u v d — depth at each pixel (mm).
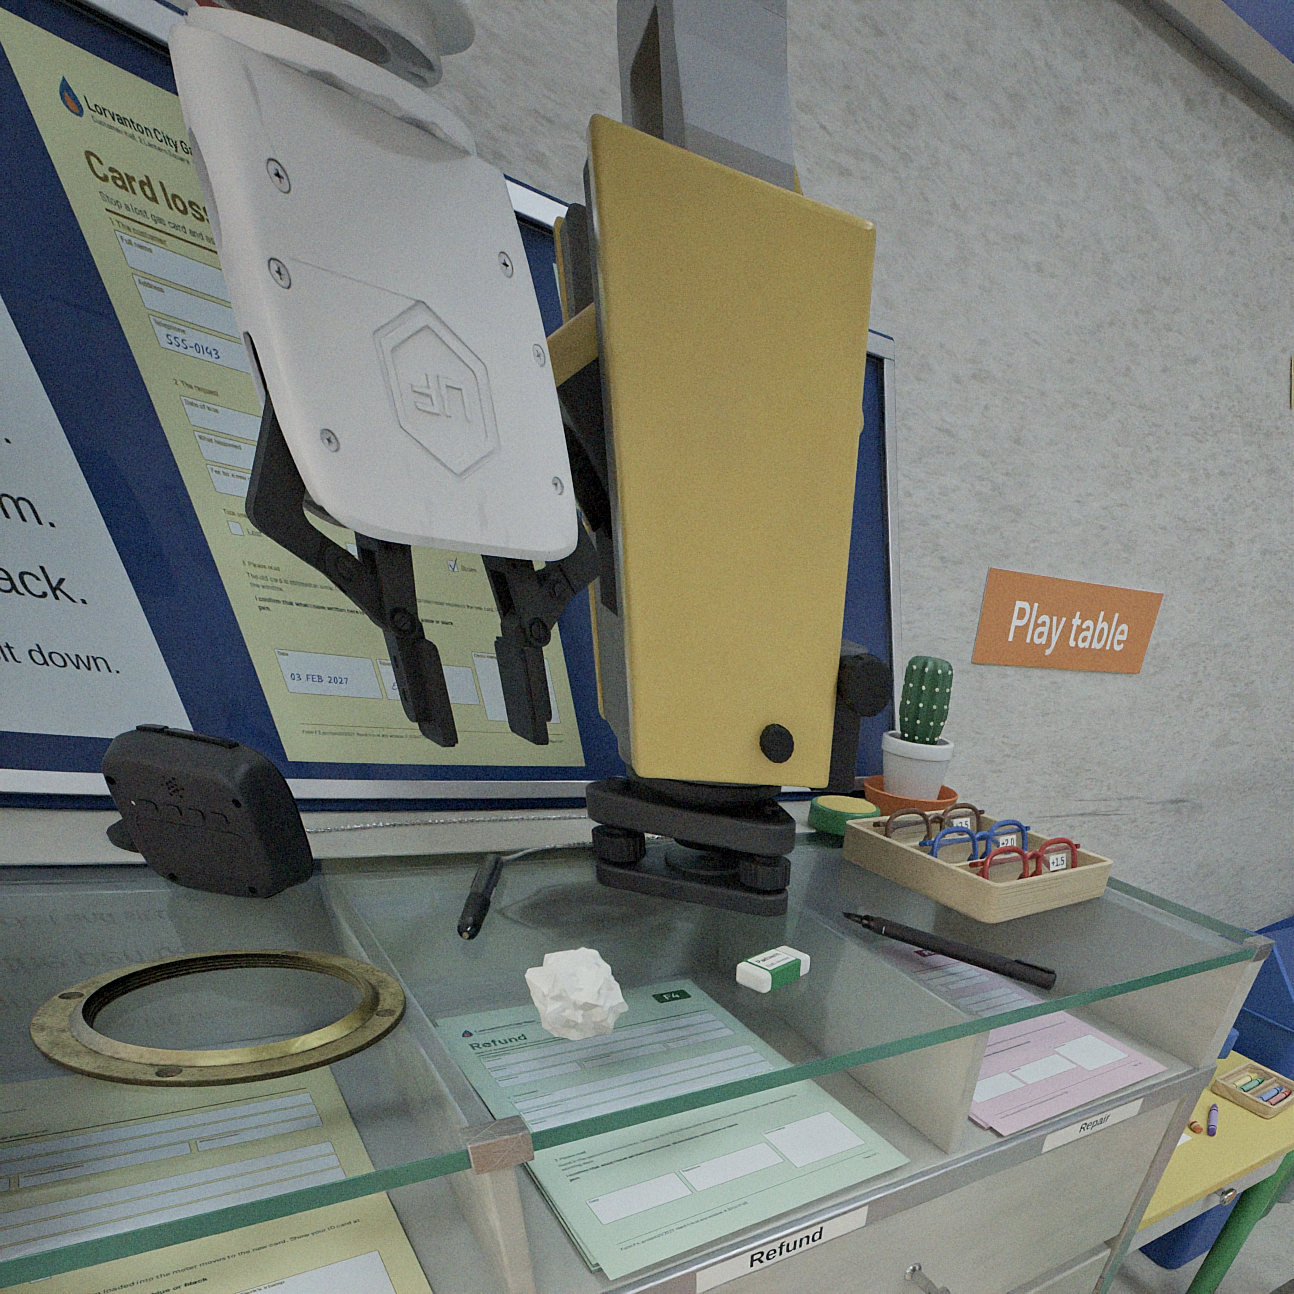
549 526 345
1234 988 644
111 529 498
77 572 494
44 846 468
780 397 371
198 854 437
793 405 374
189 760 413
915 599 888
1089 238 806
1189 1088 689
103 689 510
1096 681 1115
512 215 303
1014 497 895
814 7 619
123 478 497
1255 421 1040
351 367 290
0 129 455
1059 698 1092
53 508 485
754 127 336
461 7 274
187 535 515
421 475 313
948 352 779
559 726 658
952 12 666
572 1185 454
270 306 277
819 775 475
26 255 465
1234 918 1741
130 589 507
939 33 667
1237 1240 1341
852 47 640
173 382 499
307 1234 404
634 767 444
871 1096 584
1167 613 1126
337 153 271
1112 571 1030
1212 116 821
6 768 498
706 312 349
